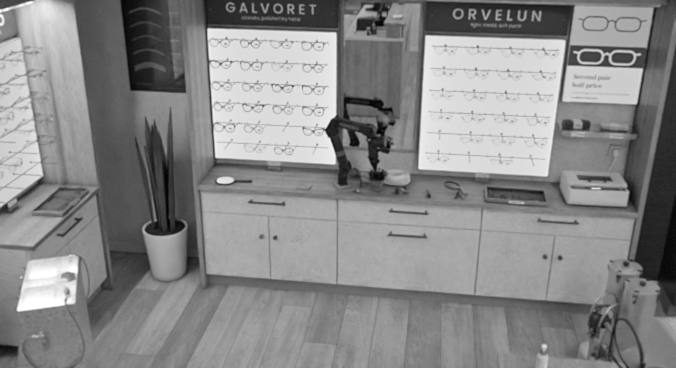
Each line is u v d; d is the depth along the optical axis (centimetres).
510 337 431.7
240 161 485.9
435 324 443.9
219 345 422.9
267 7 438.2
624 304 350.8
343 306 462.1
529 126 443.1
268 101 461.0
